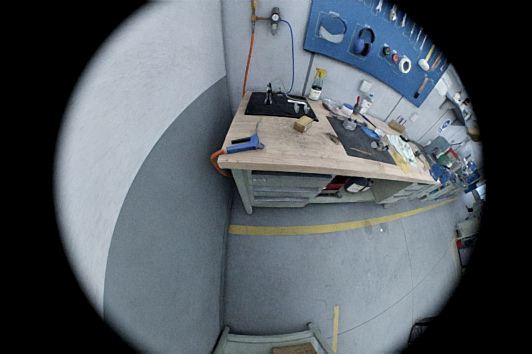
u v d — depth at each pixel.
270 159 0.388
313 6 0.220
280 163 0.383
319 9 0.229
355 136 0.533
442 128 0.574
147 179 0.212
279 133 0.466
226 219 0.952
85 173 0.061
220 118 0.686
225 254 0.866
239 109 0.562
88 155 0.064
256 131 0.443
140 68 0.110
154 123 0.210
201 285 0.416
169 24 0.102
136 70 0.104
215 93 0.539
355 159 0.435
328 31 0.333
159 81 0.179
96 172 0.082
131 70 0.093
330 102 0.698
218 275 0.659
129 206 0.155
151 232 0.213
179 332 0.163
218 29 0.320
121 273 0.096
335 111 0.645
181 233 0.349
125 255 0.121
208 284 0.490
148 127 0.193
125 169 0.146
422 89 0.385
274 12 0.265
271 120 0.517
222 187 0.855
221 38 0.387
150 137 0.207
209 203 0.623
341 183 0.951
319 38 0.382
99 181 0.088
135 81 0.115
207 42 0.297
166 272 0.231
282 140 0.444
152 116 0.197
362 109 0.712
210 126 0.563
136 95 0.132
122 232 0.128
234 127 0.470
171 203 0.309
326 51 0.446
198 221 0.488
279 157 0.396
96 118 0.064
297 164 0.386
